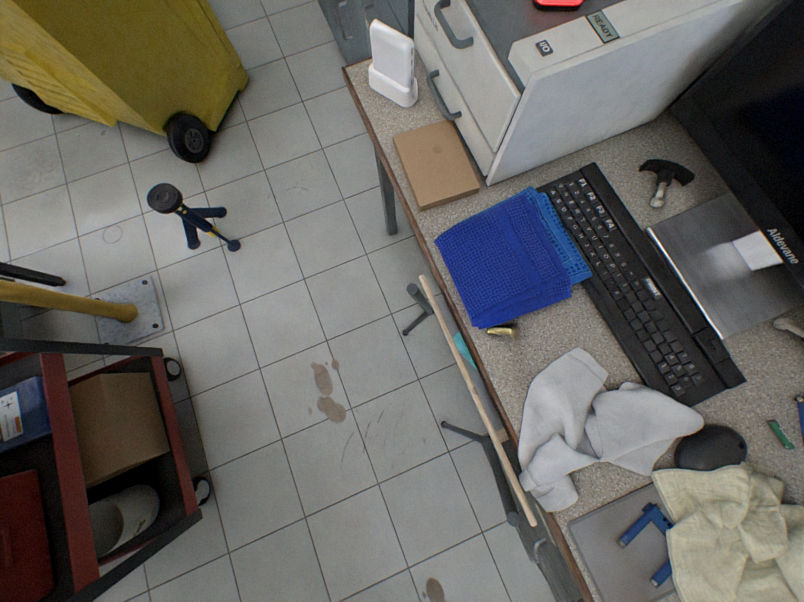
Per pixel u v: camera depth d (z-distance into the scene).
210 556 1.101
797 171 0.386
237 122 1.489
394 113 0.600
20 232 1.382
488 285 0.481
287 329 1.270
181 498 1.021
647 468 0.451
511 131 0.431
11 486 0.685
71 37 0.914
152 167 1.443
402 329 1.263
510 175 0.554
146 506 0.971
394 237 1.350
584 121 0.482
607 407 0.459
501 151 0.474
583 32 0.366
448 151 0.558
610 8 0.372
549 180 0.564
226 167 1.438
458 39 0.424
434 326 1.263
